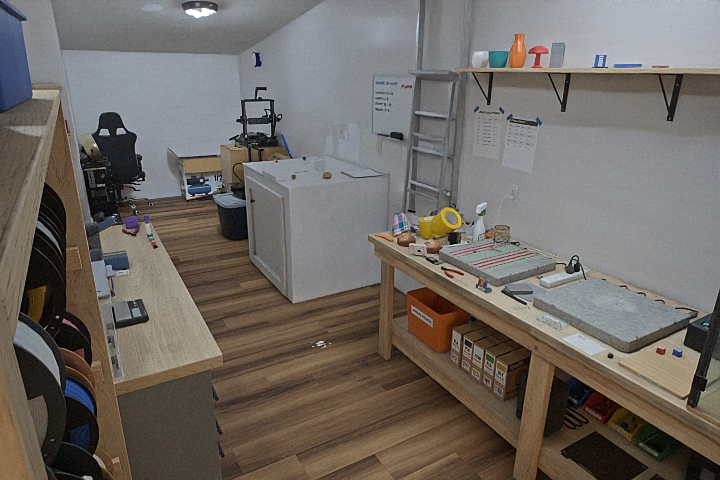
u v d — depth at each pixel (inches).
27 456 4.06
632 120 80.77
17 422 3.93
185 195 252.46
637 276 84.25
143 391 51.68
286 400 101.65
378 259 155.62
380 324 115.65
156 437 54.07
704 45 70.02
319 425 94.60
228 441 90.22
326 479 82.11
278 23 194.81
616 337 64.23
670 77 74.64
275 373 110.66
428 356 102.73
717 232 72.33
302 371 111.53
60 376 19.02
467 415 97.91
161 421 53.80
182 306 66.23
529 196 102.19
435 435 92.40
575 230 93.69
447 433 92.96
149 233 92.97
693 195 74.41
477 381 94.31
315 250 142.45
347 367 113.25
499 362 87.96
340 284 150.81
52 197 36.20
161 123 249.26
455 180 119.35
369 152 156.20
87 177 167.59
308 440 90.72
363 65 151.16
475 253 93.07
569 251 95.63
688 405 52.93
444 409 99.56
